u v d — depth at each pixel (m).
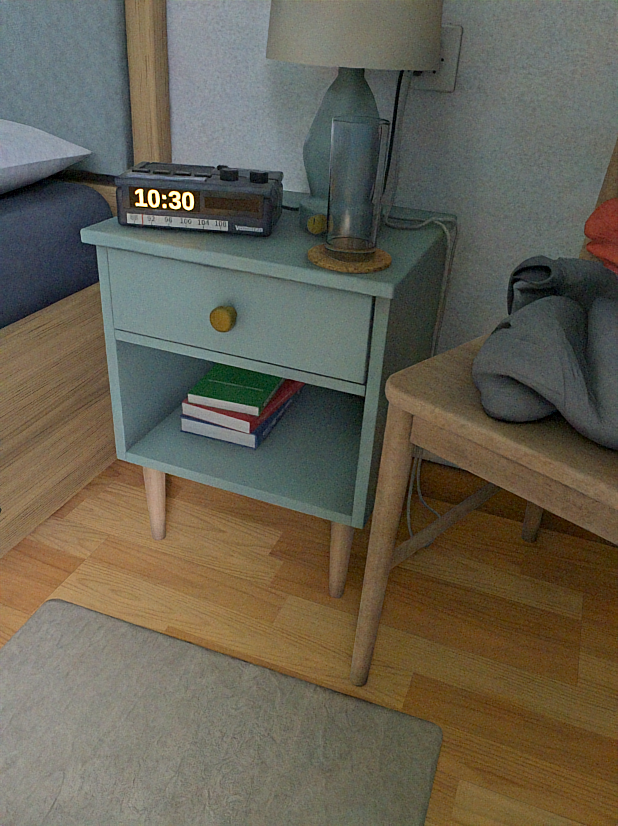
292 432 1.130
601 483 0.570
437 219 0.976
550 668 0.975
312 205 0.894
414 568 1.140
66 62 1.108
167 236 0.866
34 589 1.051
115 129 1.127
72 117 1.150
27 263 0.970
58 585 1.062
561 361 0.604
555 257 1.043
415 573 1.130
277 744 0.844
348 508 0.964
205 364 1.241
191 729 0.855
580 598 1.100
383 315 0.797
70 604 1.023
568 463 0.592
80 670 0.921
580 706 0.921
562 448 0.612
